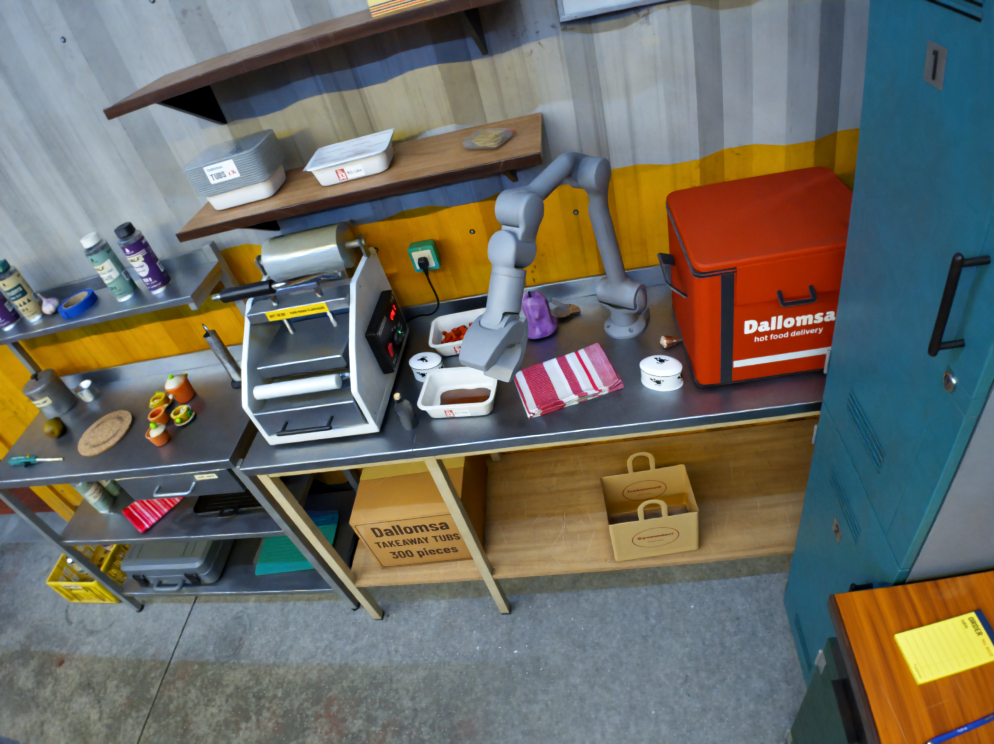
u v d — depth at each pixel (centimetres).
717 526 169.4
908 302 72.0
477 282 164.5
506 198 102.5
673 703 157.6
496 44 127.0
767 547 160.6
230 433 158.1
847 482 103.0
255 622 208.0
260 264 149.3
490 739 161.3
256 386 134.2
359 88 134.6
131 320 184.3
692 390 127.1
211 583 208.5
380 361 142.5
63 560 231.7
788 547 159.0
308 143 141.8
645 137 137.9
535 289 162.4
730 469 183.1
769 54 122.9
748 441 189.5
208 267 155.2
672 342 138.2
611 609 183.2
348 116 136.9
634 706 159.6
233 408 166.6
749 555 160.4
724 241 110.9
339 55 129.0
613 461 196.2
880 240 77.4
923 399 71.3
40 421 188.0
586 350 142.8
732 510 172.1
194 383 181.8
